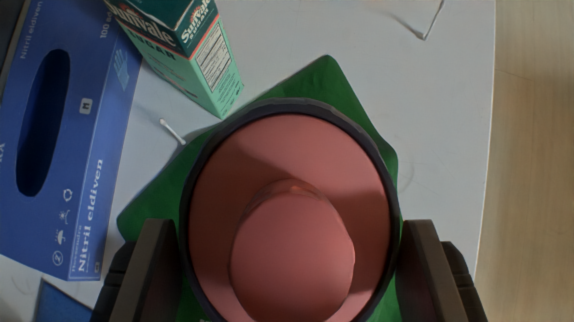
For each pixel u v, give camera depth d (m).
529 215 1.286
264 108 0.120
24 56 0.385
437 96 0.432
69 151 0.365
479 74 0.435
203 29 0.300
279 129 0.120
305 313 0.086
